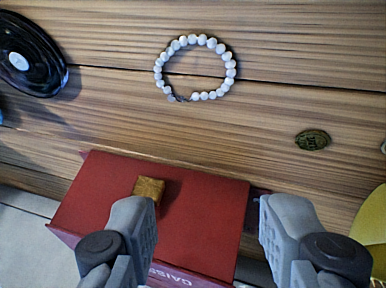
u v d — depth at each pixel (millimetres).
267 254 81
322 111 224
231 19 192
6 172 654
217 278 278
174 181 353
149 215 89
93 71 281
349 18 167
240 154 302
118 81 279
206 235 306
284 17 179
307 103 223
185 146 326
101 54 259
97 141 389
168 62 239
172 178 356
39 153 495
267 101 235
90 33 244
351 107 212
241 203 320
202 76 242
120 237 74
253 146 285
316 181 294
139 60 249
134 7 210
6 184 738
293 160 281
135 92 283
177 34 215
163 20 210
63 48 270
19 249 639
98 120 347
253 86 228
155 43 229
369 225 231
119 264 66
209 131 291
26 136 458
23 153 522
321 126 236
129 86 279
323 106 220
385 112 206
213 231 307
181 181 351
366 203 254
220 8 189
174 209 330
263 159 296
